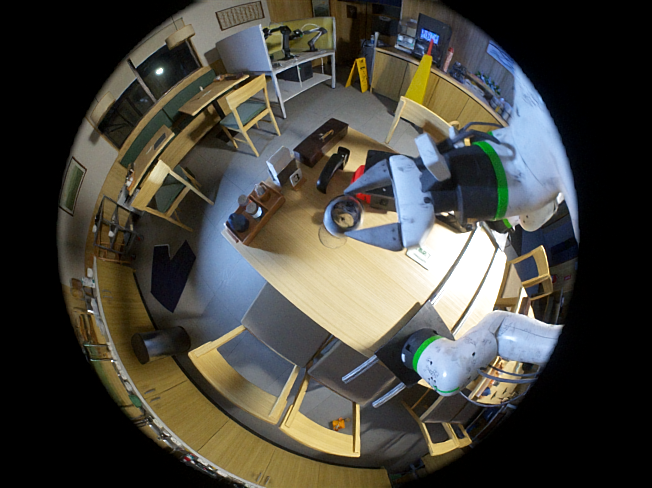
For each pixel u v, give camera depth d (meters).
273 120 1.406
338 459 0.535
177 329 1.031
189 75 1.030
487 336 0.181
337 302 0.477
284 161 0.521
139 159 0.916
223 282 1.229
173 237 1.392
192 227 1.398
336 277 0.498
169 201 1.005
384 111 1.686
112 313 0.506
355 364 0.639
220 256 1.293
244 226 0.524
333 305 0.475
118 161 0.829
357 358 0.648
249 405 0.331
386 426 0.716
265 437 0.717
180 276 1.251
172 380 0.664
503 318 0.177
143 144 1.098
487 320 0.224
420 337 0.367
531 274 0.866
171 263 1.297
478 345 0.181
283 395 0.442
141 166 0.849
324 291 0.489
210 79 1.305
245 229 0.540
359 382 0.604
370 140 0.639
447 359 0.212
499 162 0.081
